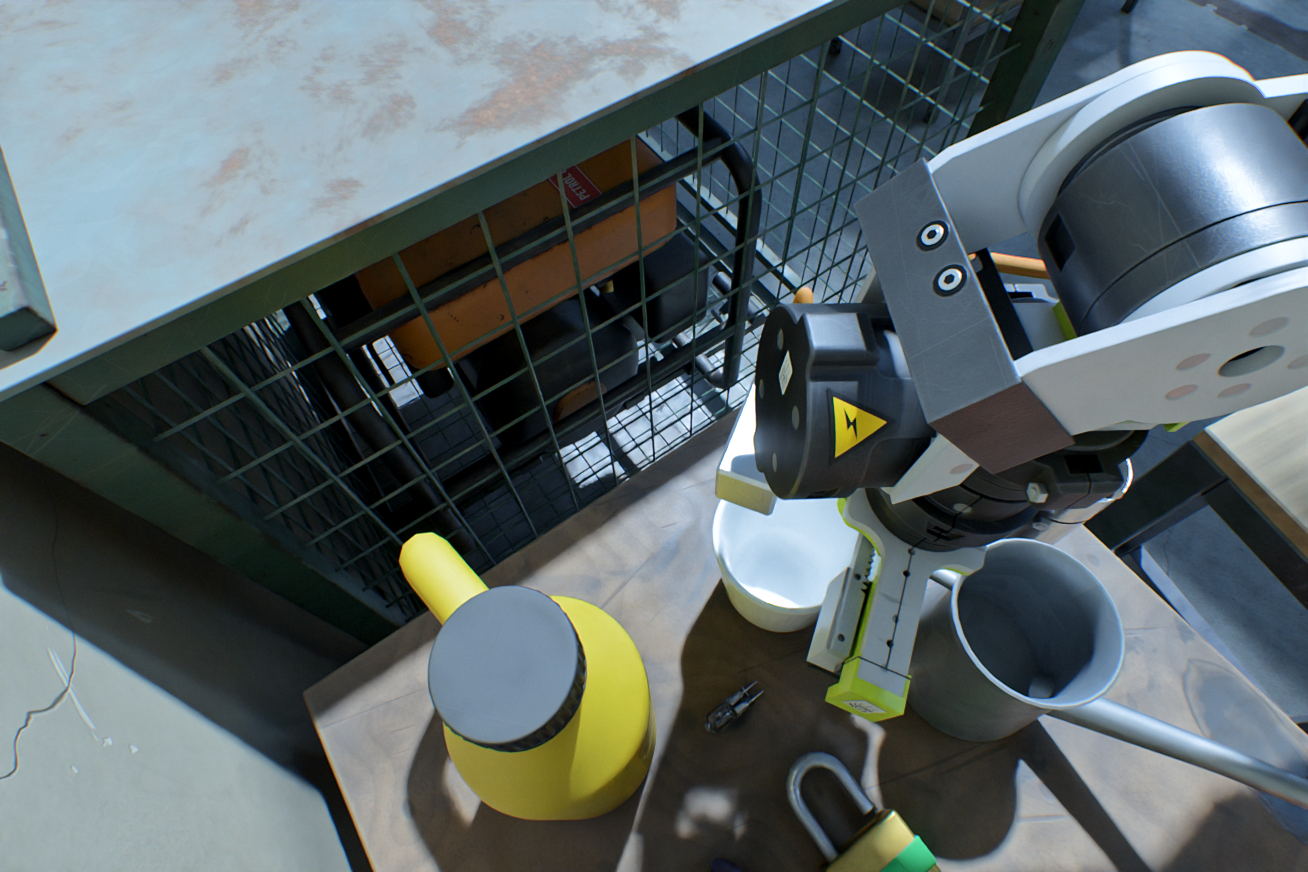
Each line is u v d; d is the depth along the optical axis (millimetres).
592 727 249
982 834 369
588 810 290
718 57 339
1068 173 178
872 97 1891
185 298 267
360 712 406
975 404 154
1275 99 163
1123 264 152
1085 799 376
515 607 221
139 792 285
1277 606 1191
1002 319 204
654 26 349
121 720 300
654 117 362
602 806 310
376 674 416
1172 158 150
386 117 318
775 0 358
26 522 317
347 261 313
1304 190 138
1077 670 345
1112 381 154
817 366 188
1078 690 320
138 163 306
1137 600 428
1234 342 144
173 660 365
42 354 255
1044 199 185
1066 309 176
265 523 428
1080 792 377
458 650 215
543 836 373
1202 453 460
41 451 290
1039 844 366
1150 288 146
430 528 988
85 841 246
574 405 834
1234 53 1953
